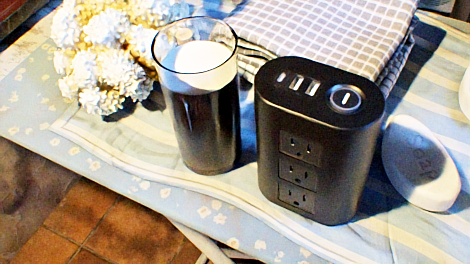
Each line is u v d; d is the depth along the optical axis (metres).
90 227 1.416
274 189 0.416
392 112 0.499
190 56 0.401
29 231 1.387
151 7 0.472
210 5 0.624
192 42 0.411
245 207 0.436
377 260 0.399
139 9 0.479
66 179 1.464
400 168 0.426
